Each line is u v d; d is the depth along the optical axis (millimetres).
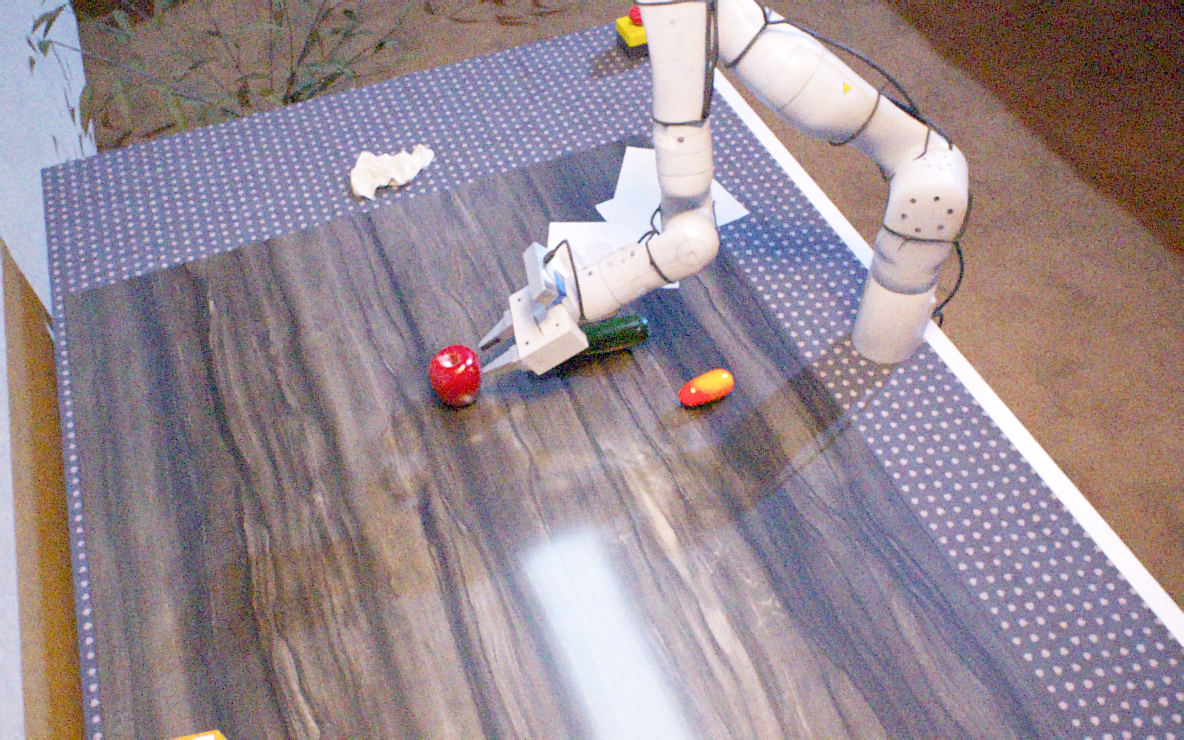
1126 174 2885
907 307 1360
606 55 1972
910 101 1218
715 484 1330
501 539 1290
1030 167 2920
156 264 1643
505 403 1430
